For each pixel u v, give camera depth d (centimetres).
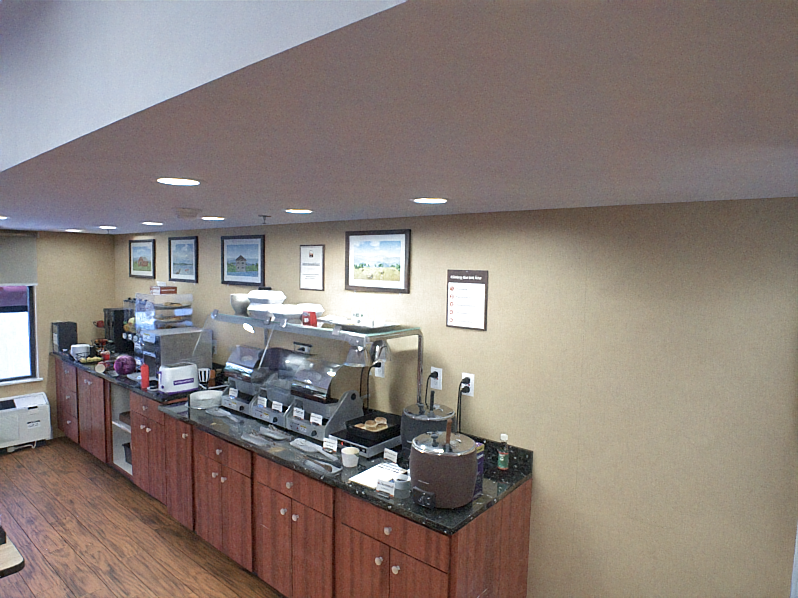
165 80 81.1
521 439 243.5
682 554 199.6
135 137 106.7
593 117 87.0
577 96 76.4
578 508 226.6
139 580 283.8
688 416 196.7
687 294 195.3
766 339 179.4
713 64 62.6
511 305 244.0
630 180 149.5
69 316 511.0
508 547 225.2
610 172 137.6
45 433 480.7
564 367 228.4
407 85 73.3
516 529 230.5
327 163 133.1
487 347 253.4
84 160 132.3
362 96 78.6
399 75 69.4
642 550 209.5
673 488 201.1
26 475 416.4
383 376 298.1
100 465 442.3
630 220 207.7
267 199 213.5
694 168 128.9
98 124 99.6
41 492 387.0
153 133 103.2
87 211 278.1
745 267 182.6
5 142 145.3
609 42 57.4
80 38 104.5
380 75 69.6
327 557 236.6
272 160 130.1
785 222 174.3
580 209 220.7
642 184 156.2
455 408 267.2
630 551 212.6
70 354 467.9
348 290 314.6
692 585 197.6
